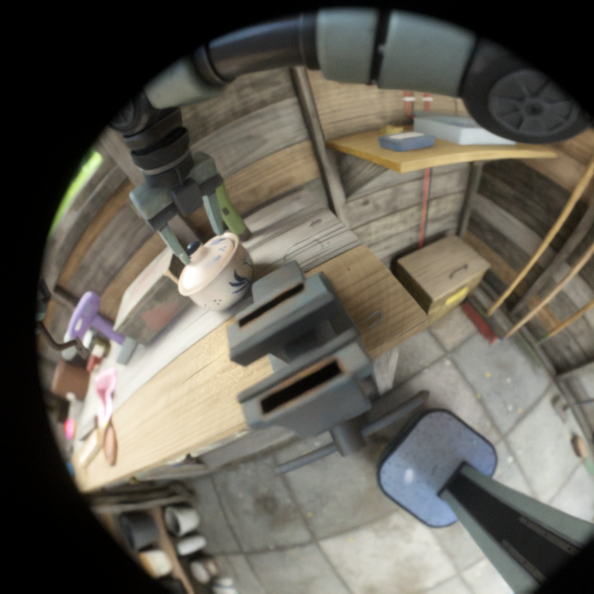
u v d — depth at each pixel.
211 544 0.661
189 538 0.598
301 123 0.370
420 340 1.119
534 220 0.614
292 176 0.500
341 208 0.634
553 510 0.143
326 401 0.123
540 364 0.845
